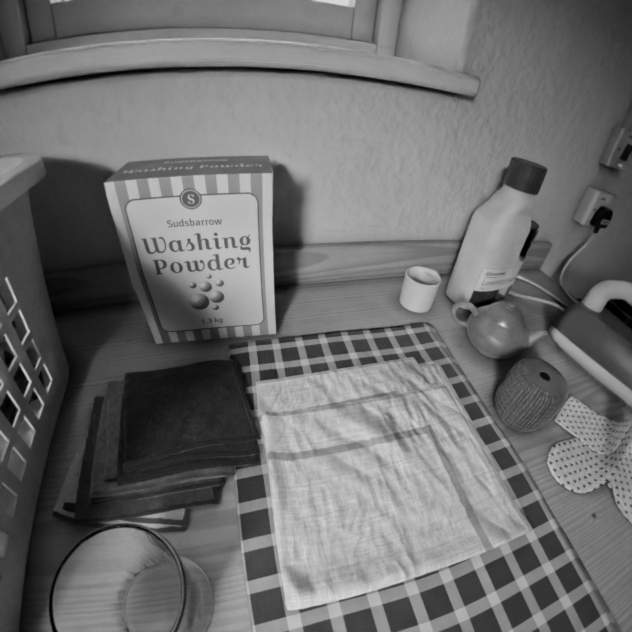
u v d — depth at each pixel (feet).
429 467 1.013
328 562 0.771
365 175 1.505
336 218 1.626
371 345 1.448
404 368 1.354
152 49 0.847
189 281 1.167
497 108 1.414
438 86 1.214
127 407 0.954
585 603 0.693
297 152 1.338
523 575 0.769
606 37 1.212
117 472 0.819
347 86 1.194
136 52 0.835
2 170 0.815
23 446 0.738
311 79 1.140
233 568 0.752
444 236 1.913
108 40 1.210
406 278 1.622
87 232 1.259
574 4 1.074
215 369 1.182
